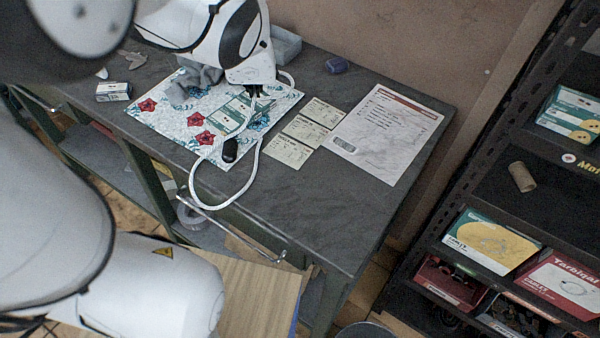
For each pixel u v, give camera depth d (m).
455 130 1.079
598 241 0.731
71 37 0.151
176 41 0.512
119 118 0.956
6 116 0.222
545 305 0.911
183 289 0.357
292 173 0.869
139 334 0.353
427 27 0.918
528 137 0.623
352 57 1.116
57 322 1.478
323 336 1.213
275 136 0.932
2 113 0.219
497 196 0.787
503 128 0.635
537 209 0.770
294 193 0.837
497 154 0.678
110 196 1.828
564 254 0.750
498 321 1.076
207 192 0.900
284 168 0.877
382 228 0.791
